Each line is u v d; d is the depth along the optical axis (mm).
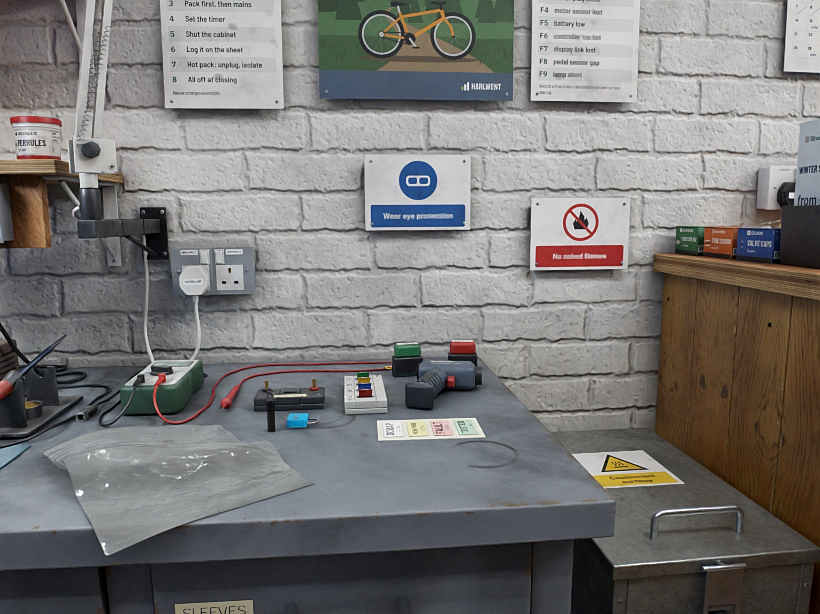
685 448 1164
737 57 1191
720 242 1073
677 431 1192
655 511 858
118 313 1145
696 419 1125
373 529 573
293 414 825
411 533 577
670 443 1219
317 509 581
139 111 1095
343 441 758
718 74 1192
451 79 1127
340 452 723
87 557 549
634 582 735
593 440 1135
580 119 1177
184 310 1157
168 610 588
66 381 1017
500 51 1129
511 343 1231
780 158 1230
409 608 613
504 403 908
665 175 1212
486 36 1122
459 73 1127
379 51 1107
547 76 1144
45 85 1073
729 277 982
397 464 687
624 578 729
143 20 1074
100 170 829
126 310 1146
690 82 1188
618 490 926
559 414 1265
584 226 1194
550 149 1180
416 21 1106
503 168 1176
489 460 696
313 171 1143
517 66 1150
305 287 1173
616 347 1255
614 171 1199
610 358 1258
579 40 1140
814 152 875
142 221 1019
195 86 1084
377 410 862
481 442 752
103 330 1147
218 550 561
